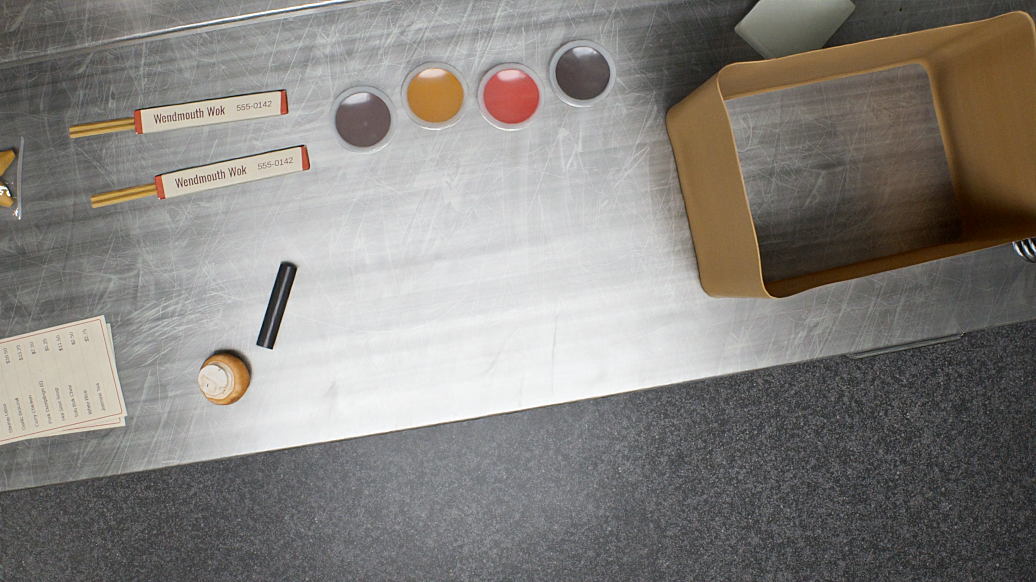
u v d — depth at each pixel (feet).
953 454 7.183
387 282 4.183
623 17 4.245
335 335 4.169
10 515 6.835
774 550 7.107
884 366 7.163
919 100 4.308
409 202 4.191
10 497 6.837
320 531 6.947
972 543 7.184
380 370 4.177
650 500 7.066
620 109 4.240
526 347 4.209
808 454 7.127
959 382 7.191
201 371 4.023
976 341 7.201
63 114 4.121
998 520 7.197
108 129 4.112
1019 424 7.212
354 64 4.186
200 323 4.141
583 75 4.151
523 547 7.017
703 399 7.093
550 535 7.028
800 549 7.117
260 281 4.156
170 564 6.891
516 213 4.213
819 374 7.138
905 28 4.308
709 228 3.971
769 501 7.109
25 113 4.112
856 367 7.152
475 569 6.999
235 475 6.922
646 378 4.232
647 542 7.062
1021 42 3.591
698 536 7.081
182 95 4.148
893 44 3.656
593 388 4.221
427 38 4.202
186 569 6.896
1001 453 7.203
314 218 4.170
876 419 7.156
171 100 4.145
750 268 3.542
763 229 4.265
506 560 7.010
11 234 4.104
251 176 4.137
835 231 4.281
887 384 7.163
